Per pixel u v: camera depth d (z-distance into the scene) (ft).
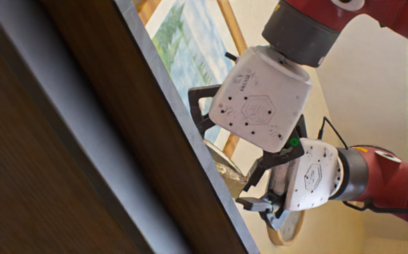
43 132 1.989
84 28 1.565
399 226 11.846
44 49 1.567
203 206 1.977
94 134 1.744
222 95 2.806
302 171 3.208
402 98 9.512
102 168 1.779
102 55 1.617
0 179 2.345
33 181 2.258
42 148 2.064
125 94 1.702
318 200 3.361
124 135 1.844
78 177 2.119
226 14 7.135
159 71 1.622
